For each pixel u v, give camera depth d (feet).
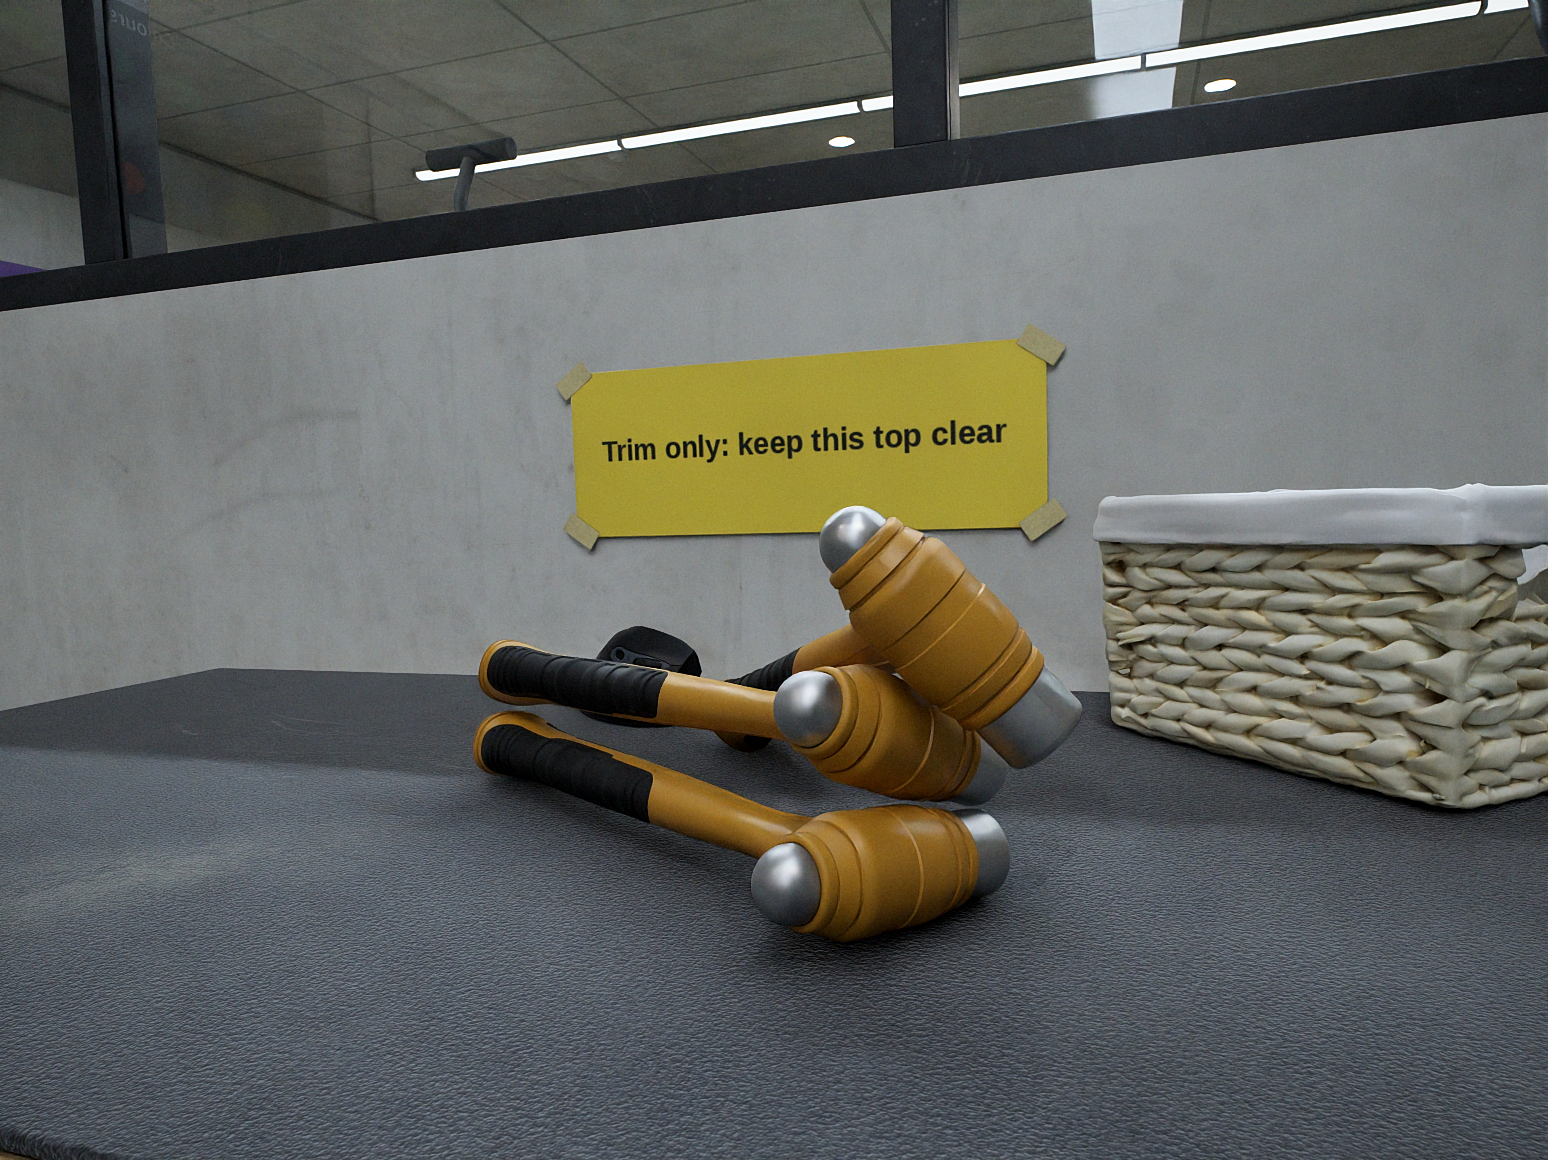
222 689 2.919
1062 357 2.590
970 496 2.682
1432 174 2.301
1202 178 2.450
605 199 3.019
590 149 16.340
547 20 12.258
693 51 13.226
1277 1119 0.779
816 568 2.849
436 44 12.790
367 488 3.307
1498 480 2.316
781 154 17.258
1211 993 0.977
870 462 2.759
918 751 1.122
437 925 1.198
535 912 1.227
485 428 3.146
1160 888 1.238
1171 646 1.909
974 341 2.655
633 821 1.570
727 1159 0.753
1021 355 2.608
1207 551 1.796
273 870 1.404
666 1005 0.988
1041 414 2.606
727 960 1.081
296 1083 0.873
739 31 12.708
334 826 1.594
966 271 2.645
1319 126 2.419
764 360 2.827
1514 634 1.461
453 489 3.203
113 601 3.710
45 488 3.765
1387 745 1.514
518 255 3.054
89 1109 0.845
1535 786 1.516
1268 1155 0.738
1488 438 2.314
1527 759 1.514
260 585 3.486
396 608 3.315
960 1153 0.751
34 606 3.841
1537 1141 0.744
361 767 1.962
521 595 3.161
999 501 2.660
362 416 3.287
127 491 3.638
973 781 1.212
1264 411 2.454
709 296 2.875
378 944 1.151
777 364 2.816
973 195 2.622
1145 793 1.627
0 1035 0.973
